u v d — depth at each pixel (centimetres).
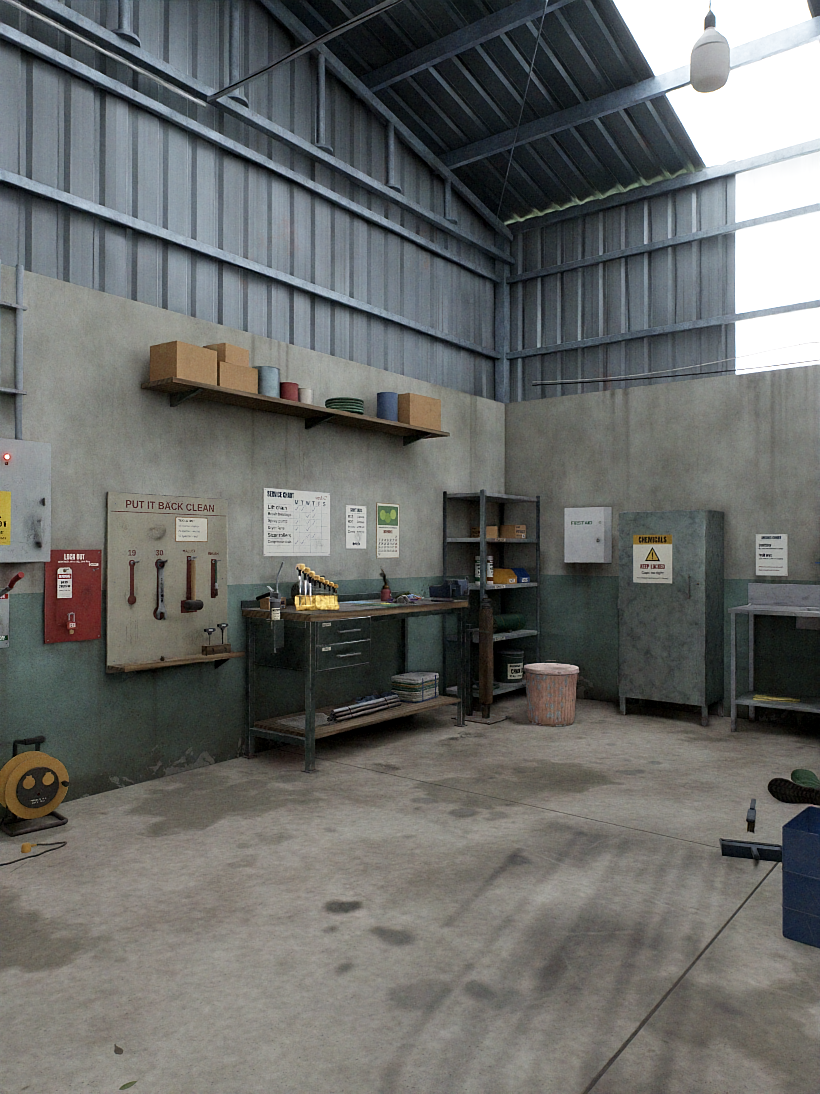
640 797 411.6
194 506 459.4
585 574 684.8
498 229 727.1
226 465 482.7
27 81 403.1
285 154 539.5
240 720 490.5
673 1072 194.8
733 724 560.3
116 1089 188.1
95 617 413.5
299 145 526.6
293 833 358.1
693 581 584.3
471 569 691.4
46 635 393.0
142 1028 212.1
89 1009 220.8
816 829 283.5
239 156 508.3
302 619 458.0
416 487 630.5
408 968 242.8
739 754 499.1
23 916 276.5
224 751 480.8
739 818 379.7
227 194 500.6
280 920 274.1
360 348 598.7
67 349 403.7
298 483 529.7
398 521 611.4
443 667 655.8
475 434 697.0
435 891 297.6
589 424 683.7
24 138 402.2
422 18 533.6
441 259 680.4
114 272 438.8
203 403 469.5
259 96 521.4
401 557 615.3
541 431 711.8
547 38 537.7
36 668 390.7
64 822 367.8
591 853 335.4
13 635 382.0
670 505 640.3
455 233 671.2
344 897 292.3
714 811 389.8
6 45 393.1
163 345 428.8
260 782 436.4
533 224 725.9
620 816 382.1
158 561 438.4
